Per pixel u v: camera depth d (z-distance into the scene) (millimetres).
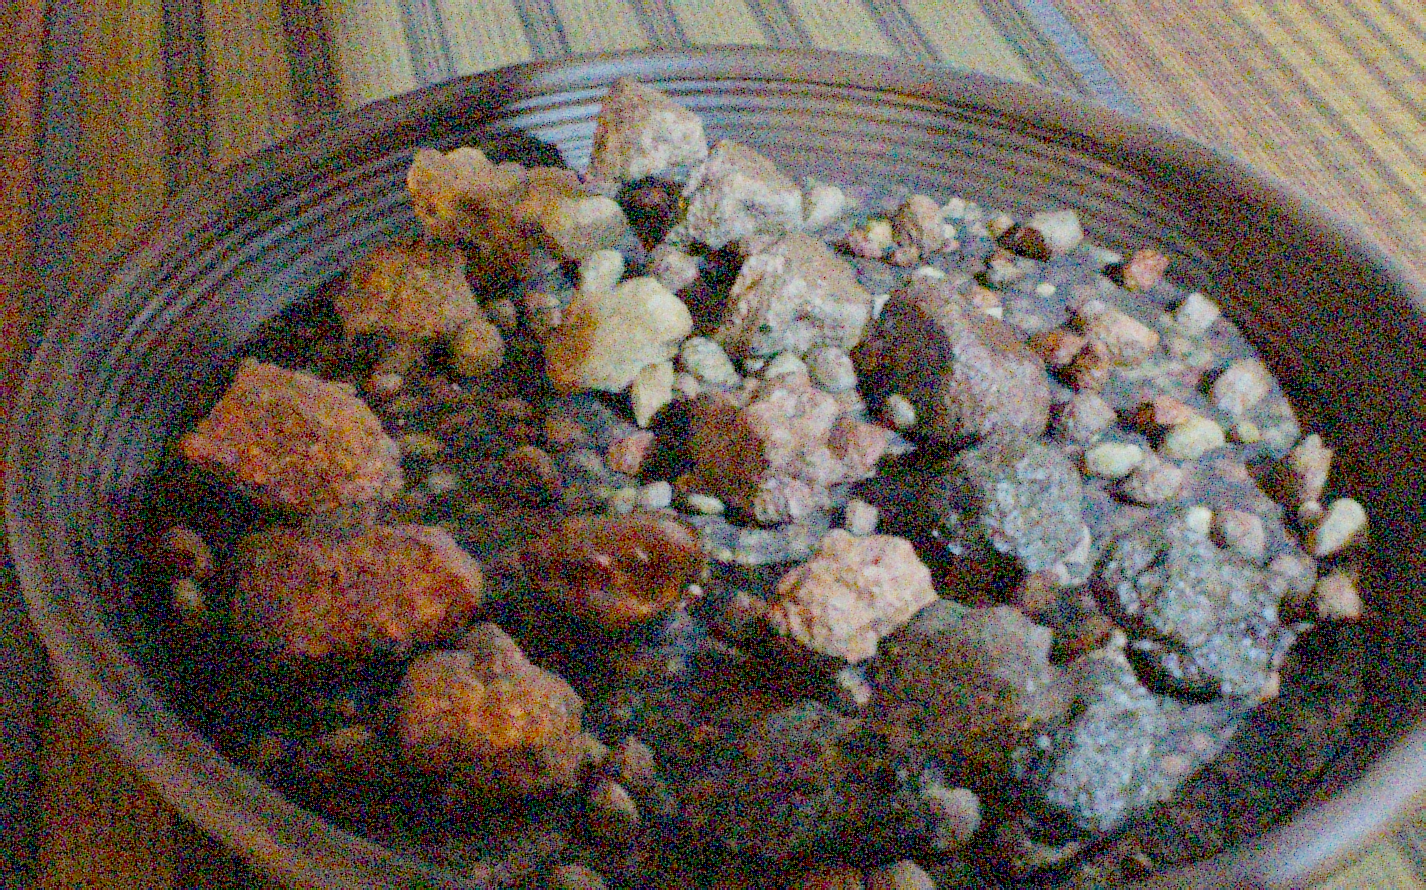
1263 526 662
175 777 511
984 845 553
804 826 528
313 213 773
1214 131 954
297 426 594
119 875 584
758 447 628
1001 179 817
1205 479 681
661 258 754
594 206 767
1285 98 982
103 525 635
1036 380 689
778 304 704
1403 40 1034
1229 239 767
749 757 536
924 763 546
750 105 836
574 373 695
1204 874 488
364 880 484
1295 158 935
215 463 597
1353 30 1042
